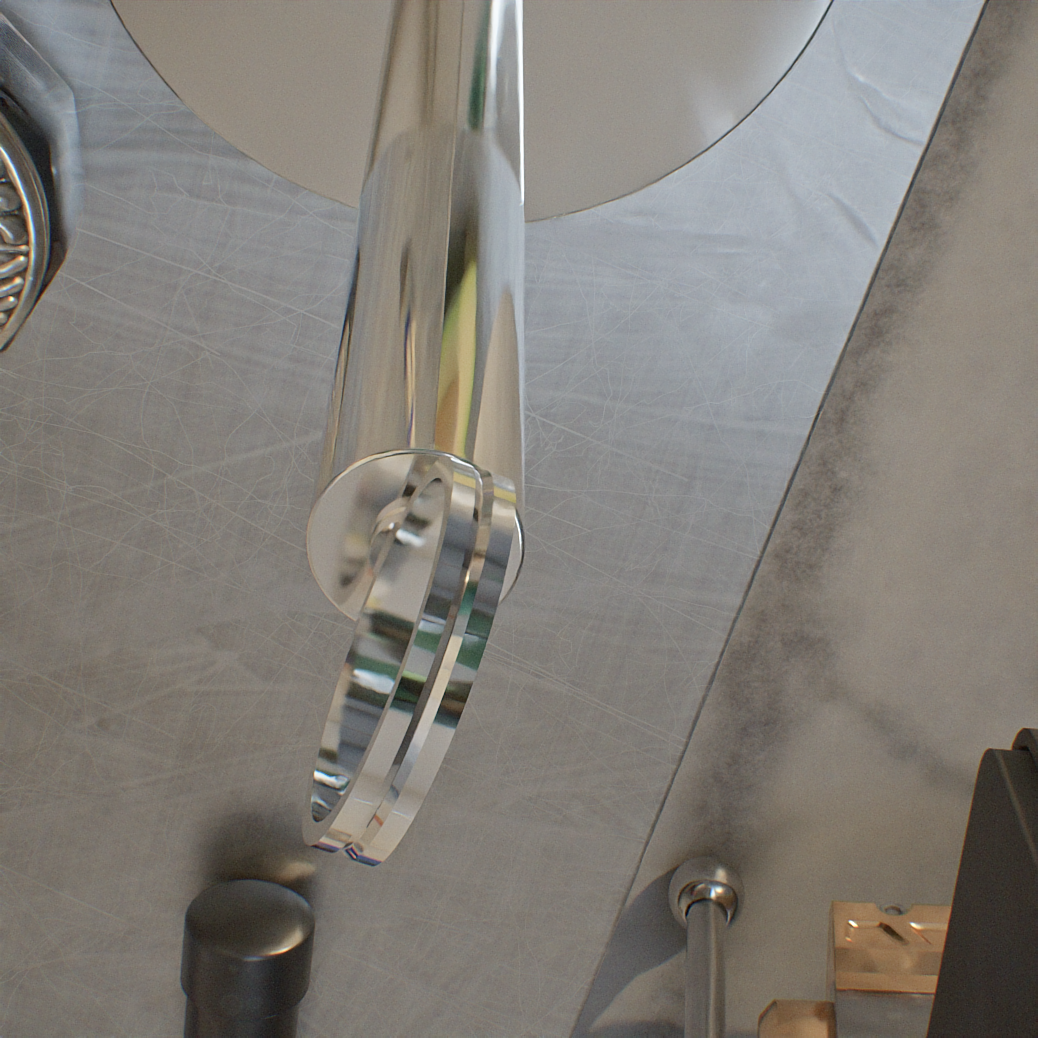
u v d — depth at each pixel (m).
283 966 0.610
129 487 0.578
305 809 0.229
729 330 0.559
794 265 0.551
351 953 0.644
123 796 0.620
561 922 0.640
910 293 1.532
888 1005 1.489
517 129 0.338
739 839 1.733
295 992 0.618
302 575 0.589
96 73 0.529
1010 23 1.450
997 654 1.659
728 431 0.571
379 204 0.302
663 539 0.585
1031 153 1.488
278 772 0.617
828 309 0.556
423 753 0.206
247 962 0.605
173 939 0.642
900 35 0.526
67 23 0.524
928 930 1.543
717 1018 1.591
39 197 0.494
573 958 0.645
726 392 0.566
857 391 1.564
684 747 0.614
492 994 0.651
